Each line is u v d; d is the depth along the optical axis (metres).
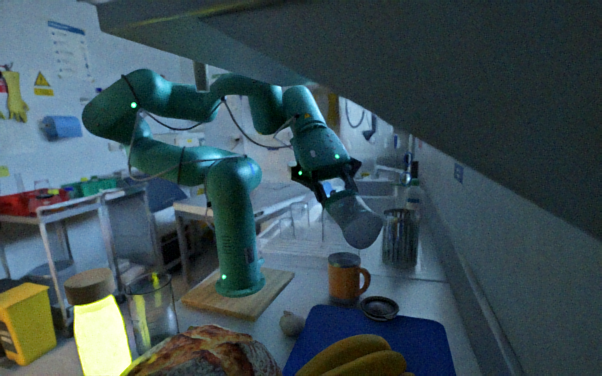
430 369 0.473
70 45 2.380
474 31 0.164
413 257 0.820
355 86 0.190
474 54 0.166
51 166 2.277
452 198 0.811
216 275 0.795
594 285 0.233
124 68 2.868
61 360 1.740
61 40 2.313
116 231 2.695
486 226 0.511
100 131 0.620
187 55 0.314
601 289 0.225
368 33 0.181
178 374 0.356
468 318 0.547
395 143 0.789
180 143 2.924
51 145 2.272
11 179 2.035
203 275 2.474
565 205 0.169
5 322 1.617
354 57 0.186
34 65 2.144
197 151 0.687
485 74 0.167
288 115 0.653
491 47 0.163
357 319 0.606
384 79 0.184
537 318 0.324
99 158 2.652
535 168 0.170
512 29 0.158
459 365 0.481
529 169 0.171
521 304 0.365
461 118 0.176
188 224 2.980
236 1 0.192
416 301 0.662
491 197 0.490
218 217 0.663
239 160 0.691
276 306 0.669
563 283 0.277
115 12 0.221
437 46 0.171
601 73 0.150
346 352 0.407
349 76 0.190
